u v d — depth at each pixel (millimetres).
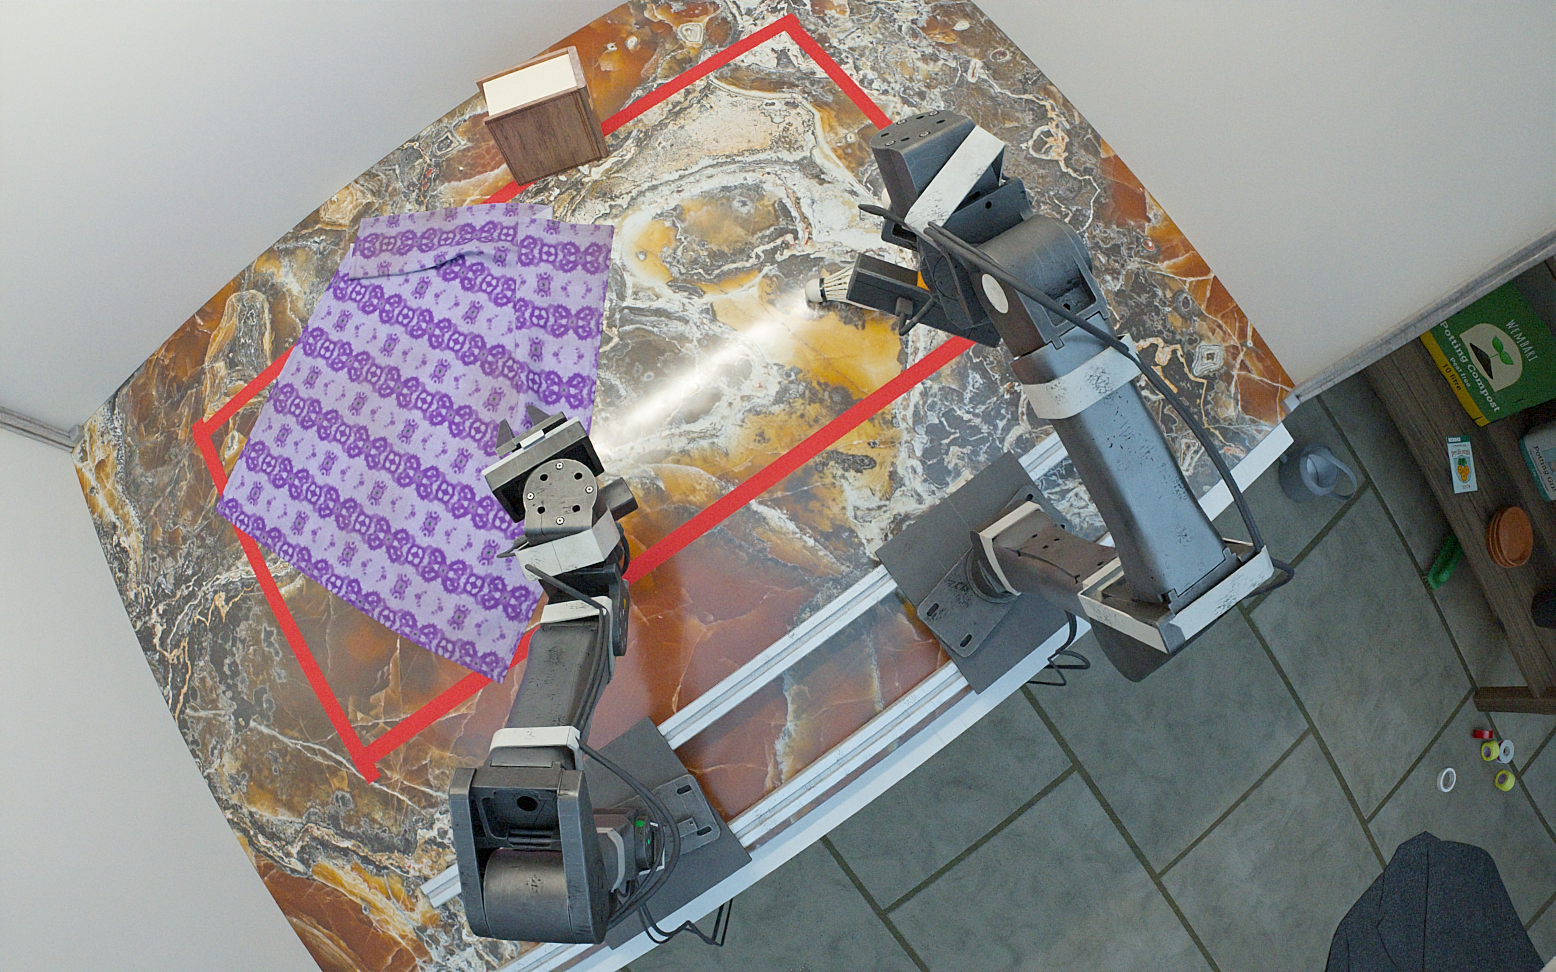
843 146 1114
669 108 1125
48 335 870
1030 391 557
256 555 1018
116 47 651
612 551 787
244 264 1083
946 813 1641
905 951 1591
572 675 663
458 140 1120
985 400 1053
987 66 1140
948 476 1036
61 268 811
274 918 908
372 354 1064
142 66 693
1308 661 1685
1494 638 1682
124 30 643
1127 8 901
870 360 1061
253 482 1034
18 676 713
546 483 729
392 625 1003
